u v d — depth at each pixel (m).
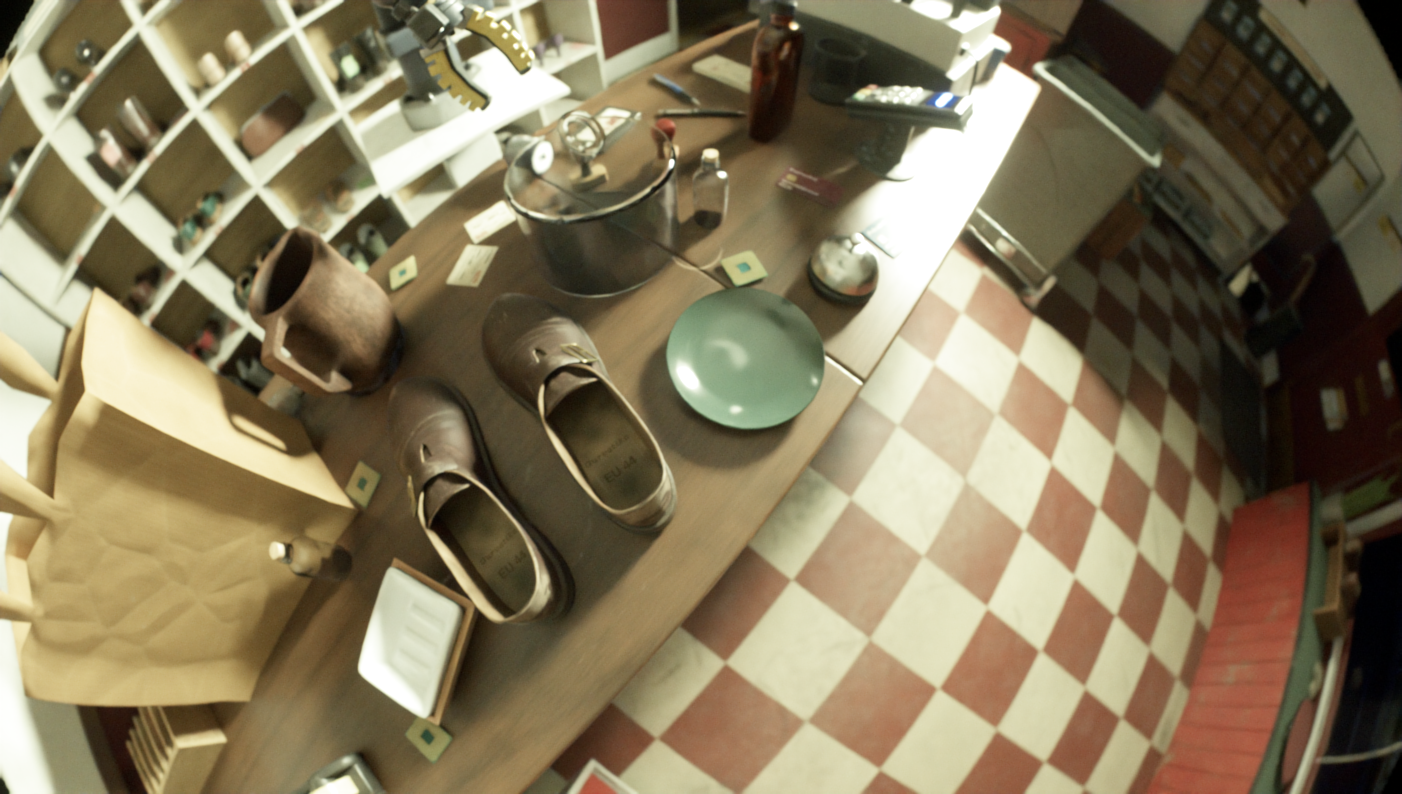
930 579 1.226
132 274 0.704
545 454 0.423
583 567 0.385
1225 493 1.245
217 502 0.236
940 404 1.430
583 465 0.385
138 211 0.562
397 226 1.631
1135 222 1.442
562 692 0.344
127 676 0.145
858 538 1.280
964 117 0.422
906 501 1.316
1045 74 0.885
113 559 0.139
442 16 0.227
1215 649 0.929
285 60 0.812
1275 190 1.019
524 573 0.355
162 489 0.181
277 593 0.331
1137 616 1.108
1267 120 0.842
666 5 1.985
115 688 0.127
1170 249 1.829
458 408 0.411
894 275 0.497
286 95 0.857
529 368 0.386
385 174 0.542
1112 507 1.271
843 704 1.104
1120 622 1.110
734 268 0.492
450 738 0.318
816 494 1.330
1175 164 1.629
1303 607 0.541
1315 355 0.982
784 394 0.436
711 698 1.124
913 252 0.511
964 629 1.163
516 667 0.351
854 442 1.387
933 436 1.389
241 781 0.260
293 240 0.327
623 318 0.475
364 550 0.385
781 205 0.536
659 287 0.489
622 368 0.454
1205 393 1.445
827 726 1.082
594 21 1.438
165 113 0.538
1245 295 1.638
